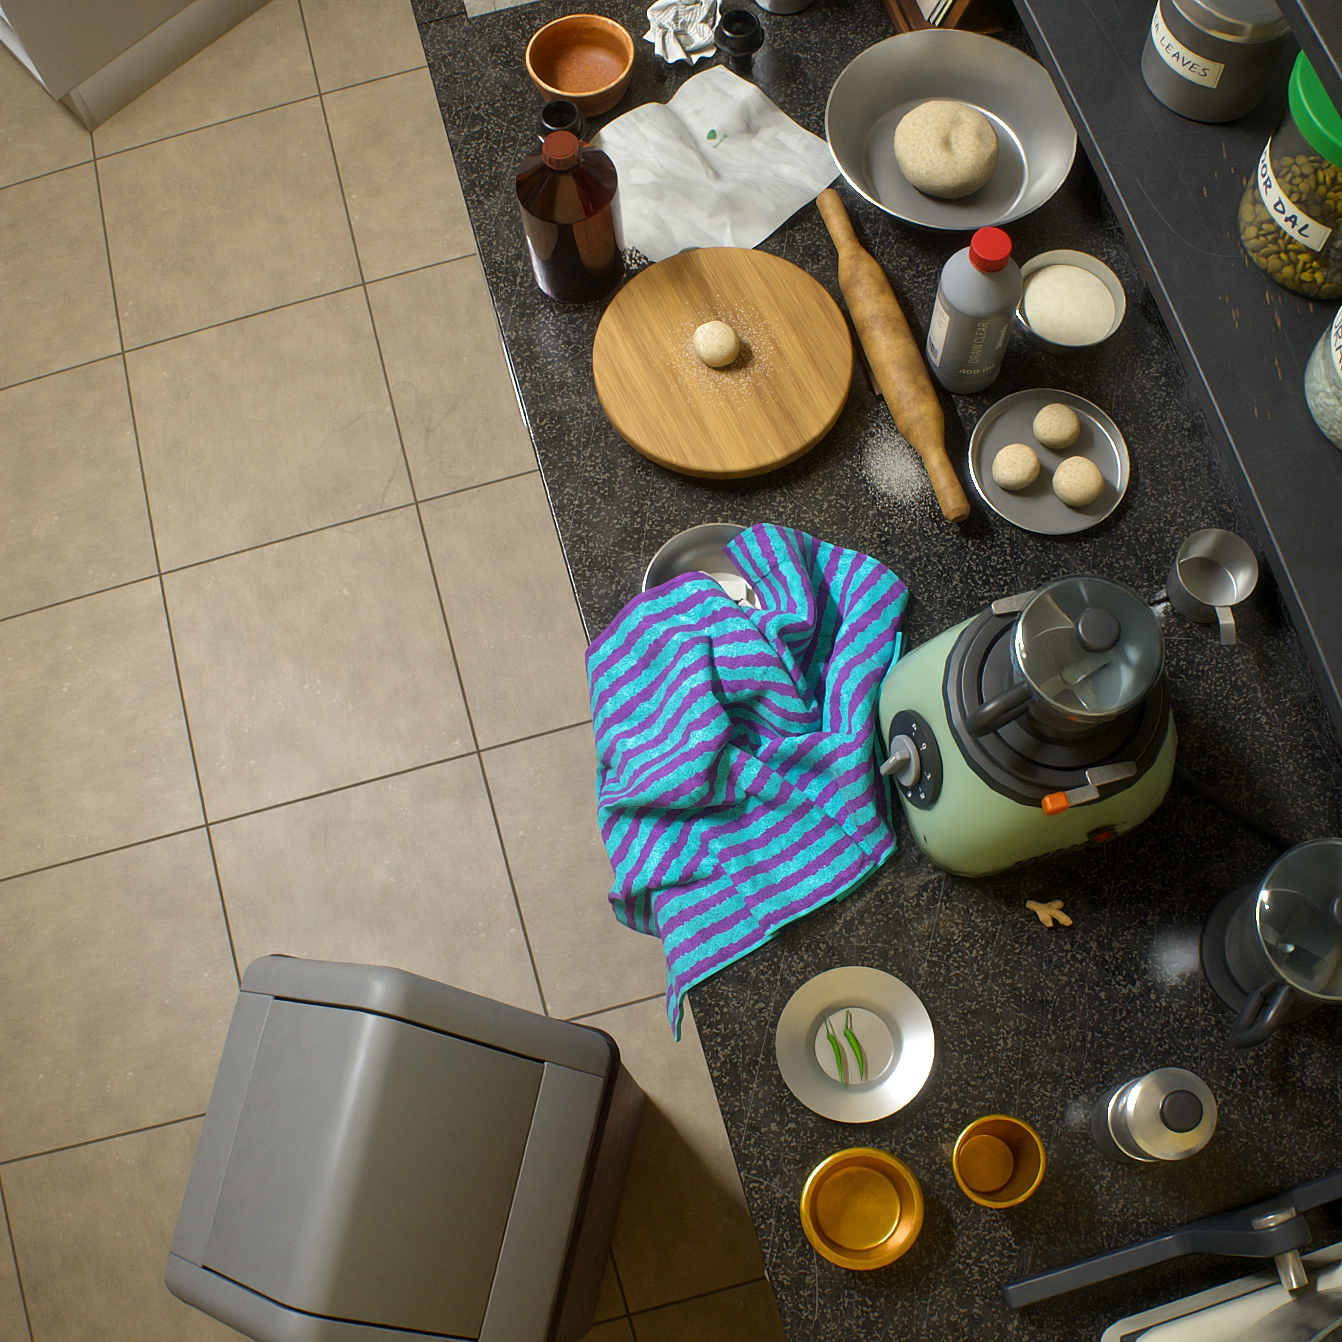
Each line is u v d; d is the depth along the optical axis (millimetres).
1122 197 1089
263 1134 1469
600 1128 1590
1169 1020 1373
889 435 1555
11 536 2503
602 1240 1966
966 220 1628
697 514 1536
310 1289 1337
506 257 1632
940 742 1313
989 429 1553
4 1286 2142
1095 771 1245
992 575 1506
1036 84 1615
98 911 2309
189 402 2565
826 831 1413
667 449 1514
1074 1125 1348
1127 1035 1370
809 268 1616
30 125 2759
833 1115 1344
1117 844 1423
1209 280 1067
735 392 1530
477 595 2442
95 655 2434
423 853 2321
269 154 2712
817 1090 1355
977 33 1620
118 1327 2122
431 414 2540
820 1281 1316
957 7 1664
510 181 1661
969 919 1407
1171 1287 1301
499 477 2502
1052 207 1631
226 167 2707
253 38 2796
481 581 2449
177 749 2383
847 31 1710
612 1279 2127
